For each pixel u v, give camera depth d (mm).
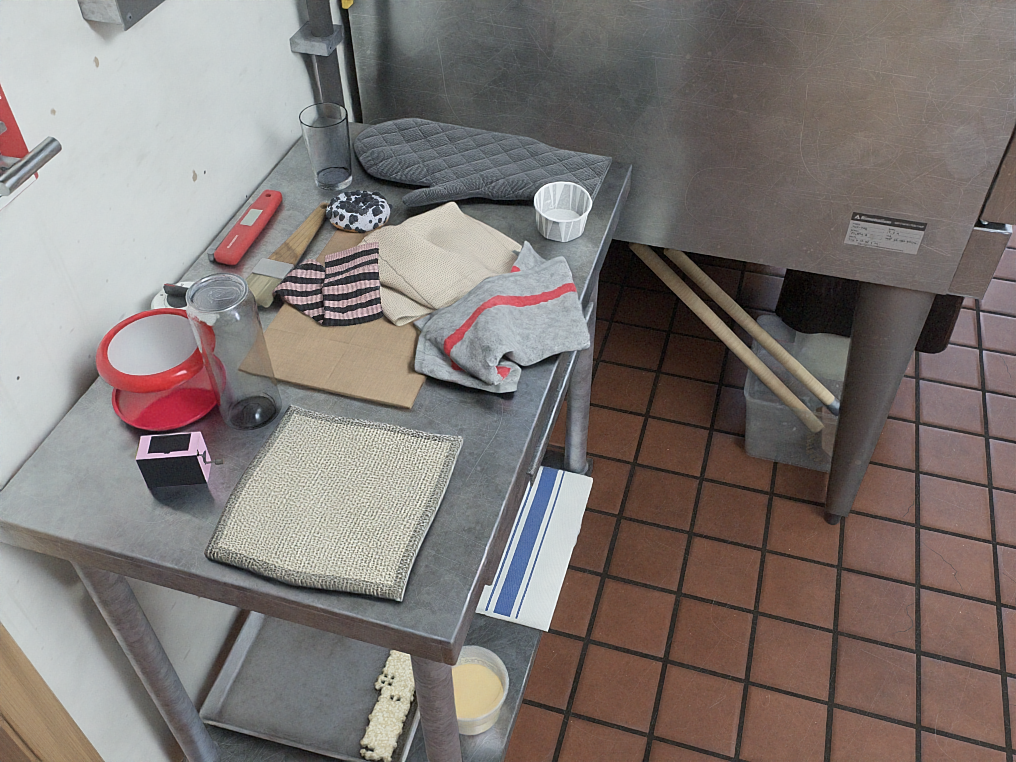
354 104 1659
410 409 1045
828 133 1404
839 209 1484
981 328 2448
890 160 1405
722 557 1966
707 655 1811
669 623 1860
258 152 1376
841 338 2216
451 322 1096
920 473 2117
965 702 1738
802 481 2103
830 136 1406
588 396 1664
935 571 1936
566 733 1707
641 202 1582
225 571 900
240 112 1308
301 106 1474
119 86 1057
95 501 961
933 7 1243
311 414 1026
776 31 1324
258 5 1299
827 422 2142
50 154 827
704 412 2253
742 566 1950
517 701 1488
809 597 1897
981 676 1773
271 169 1422
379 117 1618
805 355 2293
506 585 1625
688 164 1507
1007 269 2615
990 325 2455
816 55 1331
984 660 1796
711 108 1431
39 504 959
